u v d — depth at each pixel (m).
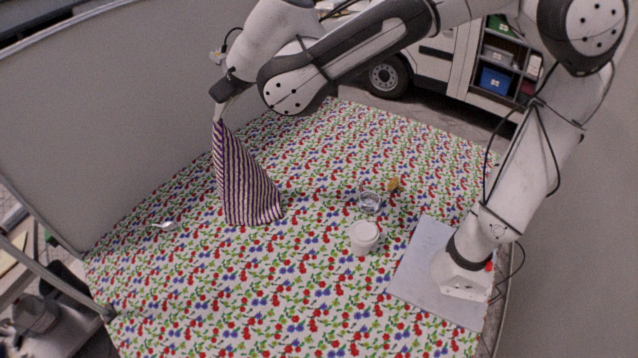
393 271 0.616
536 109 0.222
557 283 0.603
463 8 0.184
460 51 2.043
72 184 0.567
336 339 0.493
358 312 0.541
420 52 2.355
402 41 0.218
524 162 0.264
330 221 0.762
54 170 0.490
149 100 0.746
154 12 0.586
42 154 0.436
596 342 0.271
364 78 3.075
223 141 0.593
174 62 0.764
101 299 0.532
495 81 2.087
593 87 0.136
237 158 0.642
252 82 0.431
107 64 0.539
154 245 0.708
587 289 0.408
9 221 0.607
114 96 0.614
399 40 0.217
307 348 0.480
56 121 0.452
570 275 0.535
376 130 1.138
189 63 0.823
